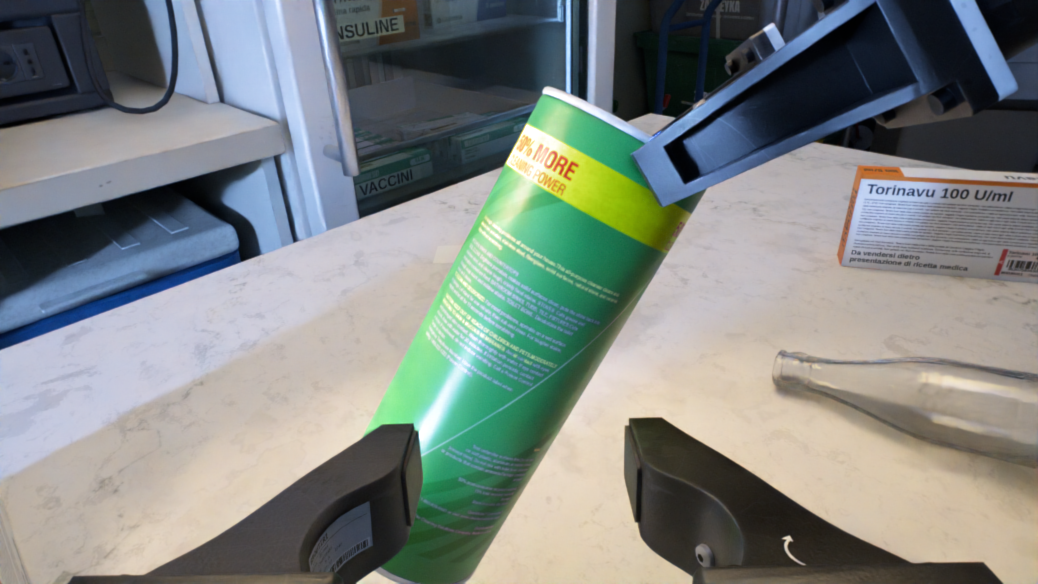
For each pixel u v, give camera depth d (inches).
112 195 27.53
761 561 4.26
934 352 19.27
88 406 18.99
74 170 26.37
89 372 20.51
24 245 34.92
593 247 7.94
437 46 55.99
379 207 61.14
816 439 16.36
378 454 5.84
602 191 7.77
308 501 5.16
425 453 8.75
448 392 8.59
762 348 19.87
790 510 4.77
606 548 13.83
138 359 21.02
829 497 14.73
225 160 30.32
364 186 37.85
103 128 32.14
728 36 77.35
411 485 5.97
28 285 30.72
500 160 45.30
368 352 20.72
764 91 6.72
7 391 19.84
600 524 14.39
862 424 16.75
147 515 15.25
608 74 45.34
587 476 15.65
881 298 22.05
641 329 21.11
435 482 8.78
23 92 32.86
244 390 19.30
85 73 34.48
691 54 80.85
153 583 3.79
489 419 8.53
